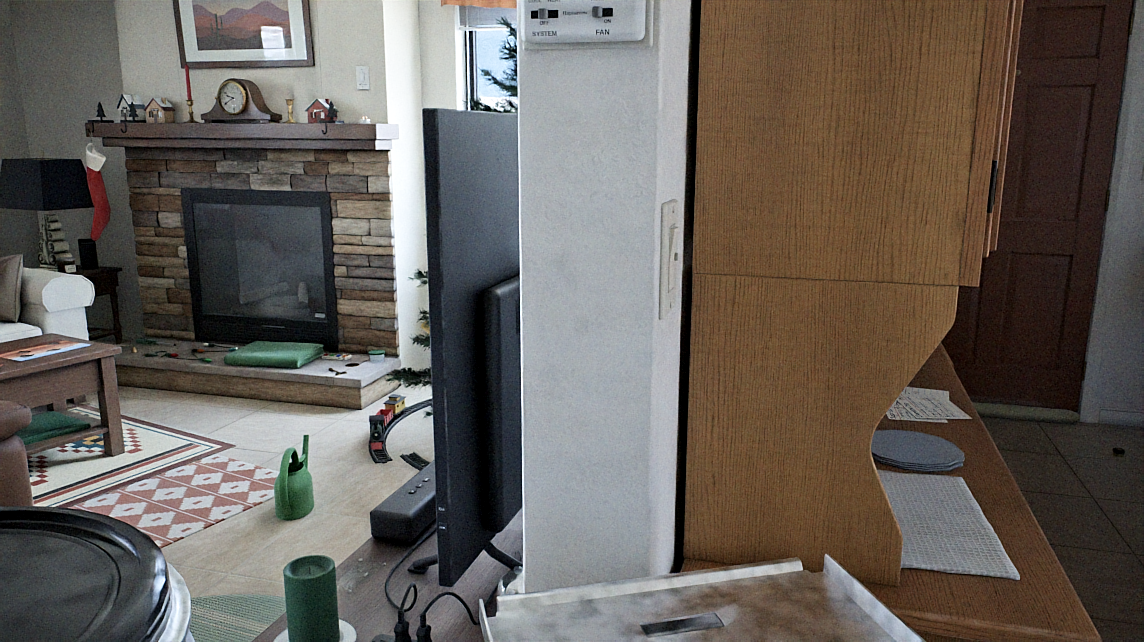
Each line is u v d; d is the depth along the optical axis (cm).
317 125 410.8
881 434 143.4
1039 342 402.6
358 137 406.4
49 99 524.4
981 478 127.1
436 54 452.2
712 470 99.1
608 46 76.9
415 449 363.0
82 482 325.2
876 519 95.1
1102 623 235.7
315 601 119.8
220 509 302.6
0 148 517.9
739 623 73.2
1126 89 370.8
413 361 468.8
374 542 156.8
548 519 89.2
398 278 446.0
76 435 339.2
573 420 86.1
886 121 86.5
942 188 86.3
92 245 498.2
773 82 88.6
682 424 103.4
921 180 86.7
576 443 86.5
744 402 96.4
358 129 405.5
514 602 75.6
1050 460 355.2
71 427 343.1
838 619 73.9
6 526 80.9
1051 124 382.5
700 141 91.8
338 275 447.3
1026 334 403.4
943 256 87.7
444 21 447.3
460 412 127.2
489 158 131.9
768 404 95.7
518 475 144.6
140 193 470.6
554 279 83.5
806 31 86.7
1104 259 386.6
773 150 90.0
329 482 328.0
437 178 115.3
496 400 133.9
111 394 347.2
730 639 70.8
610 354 83.6
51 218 485.3
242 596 245.7
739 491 98.7
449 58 450.7
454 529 127.7
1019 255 397.9
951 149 85.4
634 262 81.0
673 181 86.5
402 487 166.4
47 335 364.8
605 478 86.5
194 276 471.7
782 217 91.1
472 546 135.2
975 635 89.8
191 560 267.3
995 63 82.7
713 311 95.2
